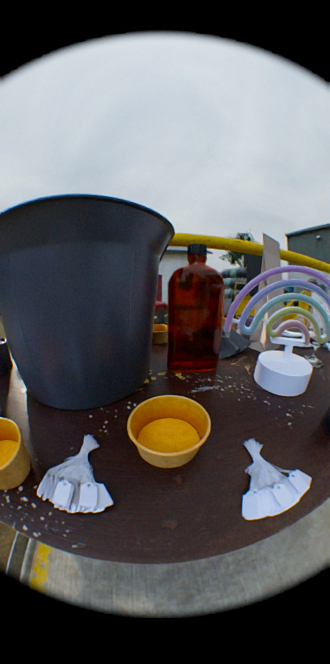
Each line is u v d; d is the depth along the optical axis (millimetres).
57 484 73
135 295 187
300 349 355
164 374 281
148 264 195
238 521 54
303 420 140
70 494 68
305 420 138
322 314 179
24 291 126
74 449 123
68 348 154
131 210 136
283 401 184
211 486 92
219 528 52
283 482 73
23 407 163
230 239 511
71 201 103
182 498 83
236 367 296
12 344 153
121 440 144
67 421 159
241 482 90
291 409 165
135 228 153
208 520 61
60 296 137
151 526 59
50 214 103
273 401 189
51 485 72
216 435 149
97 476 99
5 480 53
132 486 94
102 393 188
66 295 139
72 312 146
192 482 98
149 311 225
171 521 63
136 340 208
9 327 144
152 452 101
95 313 158
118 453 128
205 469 110
